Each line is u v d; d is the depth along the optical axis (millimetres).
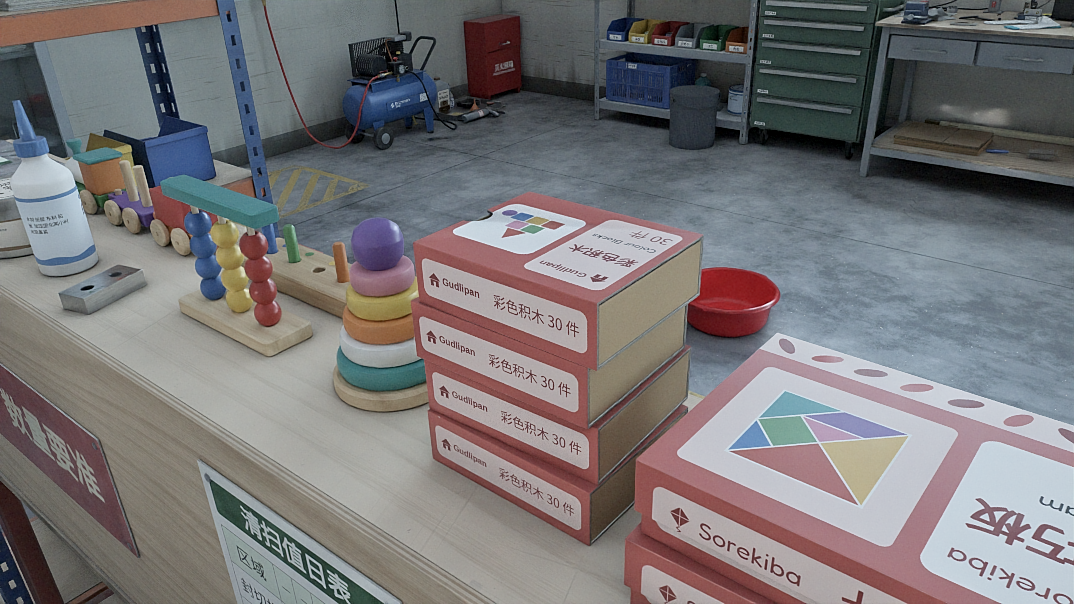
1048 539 352
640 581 435
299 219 4298
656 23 5510
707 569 409
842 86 4710
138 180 972
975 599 325
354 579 540
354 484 552
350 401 633
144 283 846
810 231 3940
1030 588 329
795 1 4696
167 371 692
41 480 1057
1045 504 372
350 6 5508
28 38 1462
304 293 793
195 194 704
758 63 4977
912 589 332
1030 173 4080
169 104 2090
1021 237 3798
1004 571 337
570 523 497
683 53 5286
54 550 1989
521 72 6787
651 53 5435
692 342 3027
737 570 397
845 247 3757
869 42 4525
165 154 1796
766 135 5213
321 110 5552
